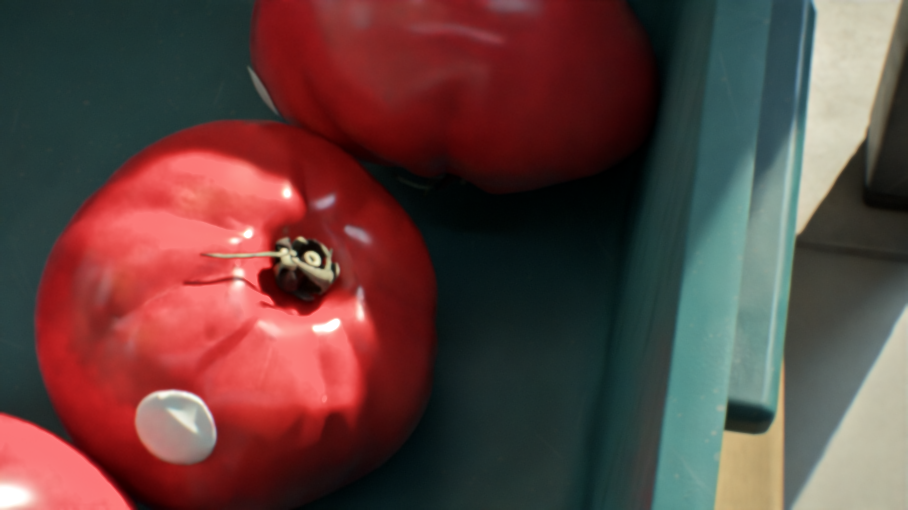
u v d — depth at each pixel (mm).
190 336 640
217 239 653
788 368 1046
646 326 624
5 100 767
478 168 694
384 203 689
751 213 609
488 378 722
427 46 670
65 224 745
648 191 693
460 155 689
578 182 758
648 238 665
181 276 647
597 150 695
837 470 1022
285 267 659
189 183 663
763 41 603
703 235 574
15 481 608
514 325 732
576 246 746
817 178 1096
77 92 770
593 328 731
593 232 749
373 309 667
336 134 696
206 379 640
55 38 780
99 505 622
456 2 672
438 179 731
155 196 661
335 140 699
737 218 577
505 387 721
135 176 668
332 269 668
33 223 745
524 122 679
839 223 1084
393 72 672
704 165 584
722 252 572
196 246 651
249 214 661
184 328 640
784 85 629
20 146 759
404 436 676
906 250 1078
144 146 760
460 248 745
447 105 676
